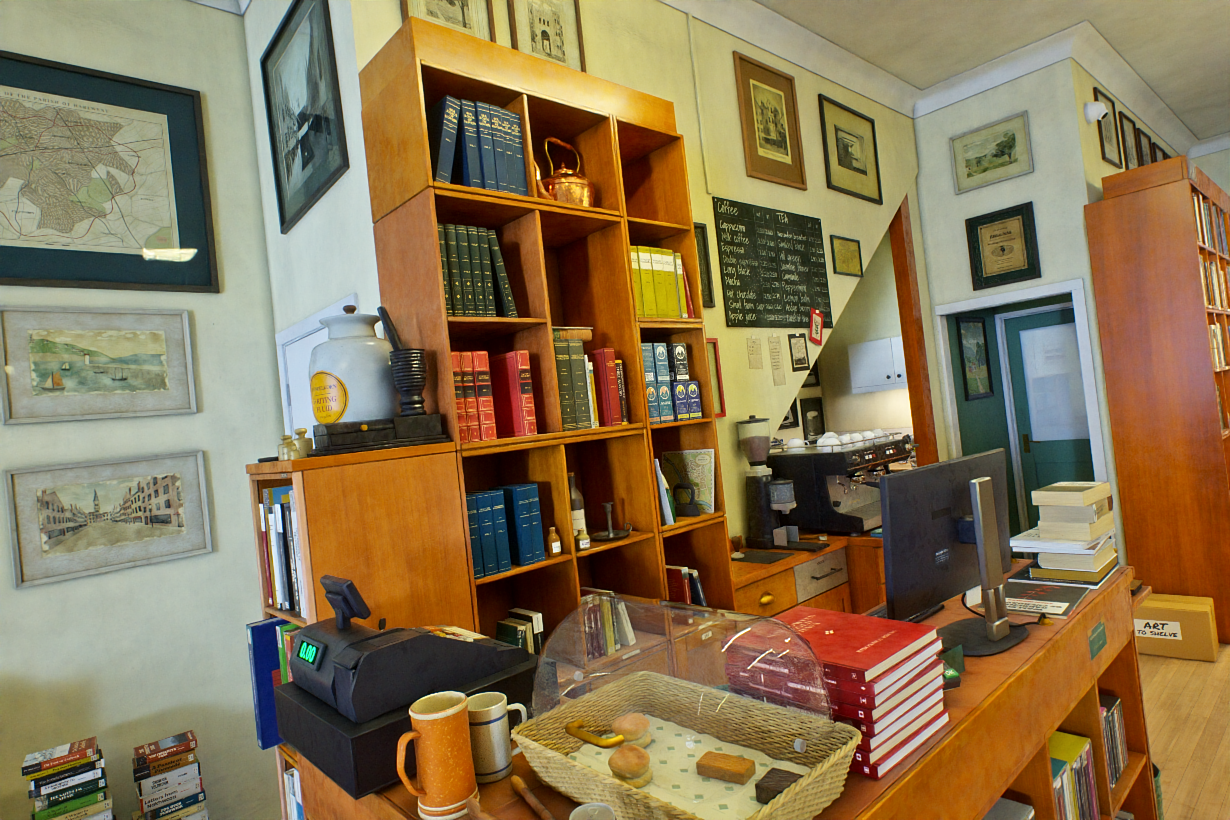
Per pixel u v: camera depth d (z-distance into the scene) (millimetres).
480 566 1922
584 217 2275
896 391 6289
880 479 1481
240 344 2858
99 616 2474
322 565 1623
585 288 2532
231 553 2769
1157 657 3678
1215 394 3715
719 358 3230
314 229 2548
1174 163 3778
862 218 4311
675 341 2718
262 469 1760
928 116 4860
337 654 1287
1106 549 1987
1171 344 3837
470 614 1866
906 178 4780
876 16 3760
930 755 1125
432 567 1805
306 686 1399
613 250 2410
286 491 1850
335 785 1375
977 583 1686
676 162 2652
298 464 1606
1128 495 4027
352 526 1678
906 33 3975
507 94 2140
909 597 1493
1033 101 4385
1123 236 3962
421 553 1789
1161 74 4934
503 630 2063
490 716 1191
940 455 4822
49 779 2127
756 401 3424
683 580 2474
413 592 1765
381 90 2070
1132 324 3959
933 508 1539
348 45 2230
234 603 2761
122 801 2472
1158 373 3887
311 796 1489
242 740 2737
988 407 5396
